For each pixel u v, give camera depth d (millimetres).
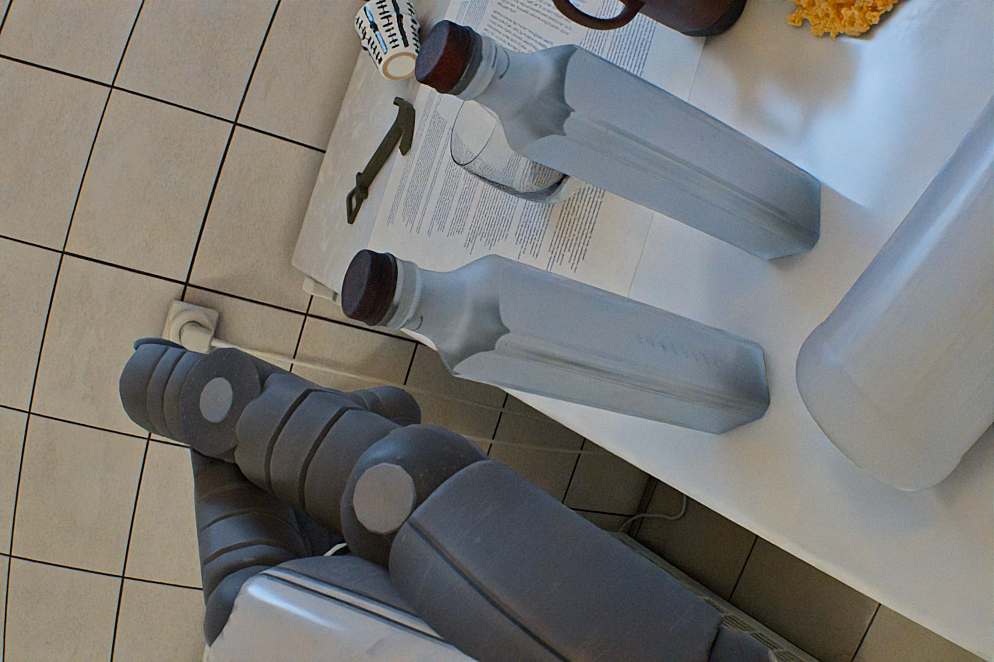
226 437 166
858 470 371
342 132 1158
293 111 1201
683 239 516
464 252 757
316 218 1161
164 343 192
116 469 1186
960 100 356
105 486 1182
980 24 349
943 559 319
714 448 456
